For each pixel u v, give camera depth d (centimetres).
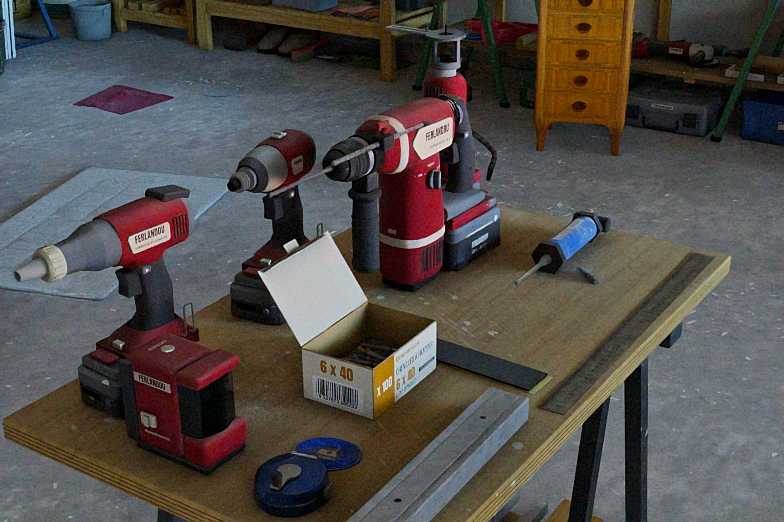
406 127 144.1
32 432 125.0
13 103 517.5
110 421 126.6
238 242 370.8
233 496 113.8
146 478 116.7
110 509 242.1
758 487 246.8
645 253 166.4
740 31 495.8
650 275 159.6
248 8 575.5
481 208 163.3
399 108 147.7
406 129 143.9
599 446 163.4
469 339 143.1
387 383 127.0
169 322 130.6
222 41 620.9
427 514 108.9
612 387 135.6
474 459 115.7
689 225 379.8
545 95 439.2
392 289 156.4
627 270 161.2
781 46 472.1
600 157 442.4
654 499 243.3
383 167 143.6
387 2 528.1
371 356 133.3
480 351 140.3
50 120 493.5
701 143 456.4
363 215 144.6
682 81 518.3
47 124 488.3
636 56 476.6
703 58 462.3
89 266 120.1
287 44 584.8
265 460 119.4
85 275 344.6
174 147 458.7
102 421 126.7
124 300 333.0
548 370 135.9
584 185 414.8
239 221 387.1
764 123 452.7
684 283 156.9
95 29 622.2
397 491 109.6
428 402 129.6
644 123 471.0
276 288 128.7
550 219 178.6
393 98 518.4
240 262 356.5
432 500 109.2
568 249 161.1
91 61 584.6
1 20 562.6
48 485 250.2
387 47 536.7
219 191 407.2
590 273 160.4
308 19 557.9
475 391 131.7
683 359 297.9
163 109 506.6
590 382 133.0
